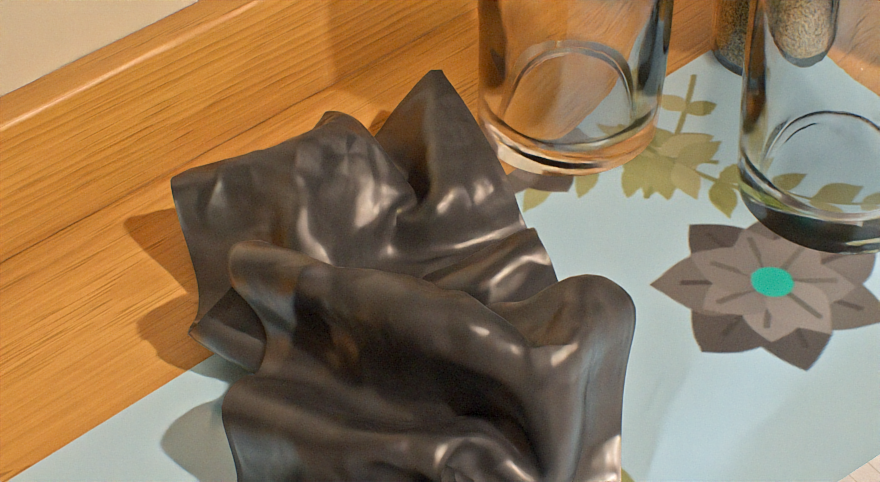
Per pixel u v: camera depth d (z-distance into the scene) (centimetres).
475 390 34.9
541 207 45.1
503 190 43.6
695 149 46.7
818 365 39.8
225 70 46.4
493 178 43.6
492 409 35.2
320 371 37.6
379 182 43.0
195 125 46.9
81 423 39.9
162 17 45.5
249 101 47.9
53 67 43.8
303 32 47.8
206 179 41.9
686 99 48.5
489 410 35.3
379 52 50.9
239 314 38.8
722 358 40.2
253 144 48.2
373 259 42.9
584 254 43.4
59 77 43.3
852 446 37.8
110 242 45.1
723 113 47.9
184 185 42.0
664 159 46.4
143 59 43.9
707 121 47.7
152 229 45.4
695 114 47.9
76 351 41.8
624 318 35.2
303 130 48.6
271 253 36.4
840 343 40.3
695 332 40.9
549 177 46.1
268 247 36.8
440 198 43.1
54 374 41.2
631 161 46.4
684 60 50.3
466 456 34.0
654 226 44.2
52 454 39.0
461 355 33.8
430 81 45.7
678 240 43.7
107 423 39.7
